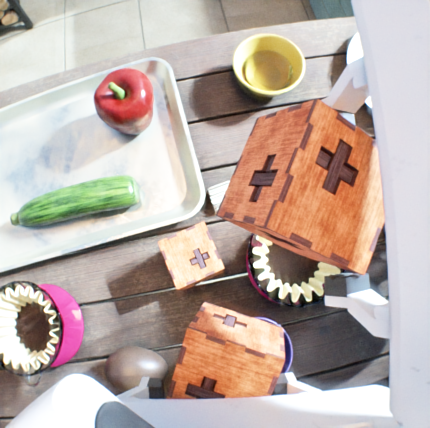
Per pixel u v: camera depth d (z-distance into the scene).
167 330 0.488
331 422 0.164
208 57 0.568
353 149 0.169
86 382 0.087
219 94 0.553
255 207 0.172
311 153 0.161
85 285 0.503
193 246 0.449
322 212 0.165
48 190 0.531
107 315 0.494
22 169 0.540
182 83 0.559
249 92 0.553
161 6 1.456
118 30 1.439
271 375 0.214
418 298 0.131
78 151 0.541
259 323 0.265
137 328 0.490
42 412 0.074
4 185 0.536
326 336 0.479
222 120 0.545
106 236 0.499
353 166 0.169
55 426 0.072
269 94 0.502
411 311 0.133
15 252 0.514
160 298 0.497
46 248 0.512
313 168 0.162
